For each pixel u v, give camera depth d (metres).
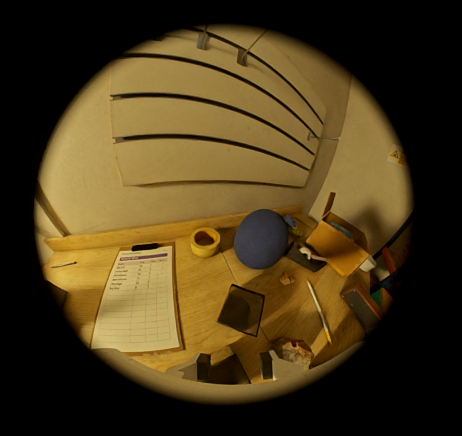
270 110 0.217
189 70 0.101
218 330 0.139
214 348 0.107
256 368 0.073
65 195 0.108
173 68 0.088
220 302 0.193
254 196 0.427
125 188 0.207
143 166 0.191
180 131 0.184
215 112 0.184
